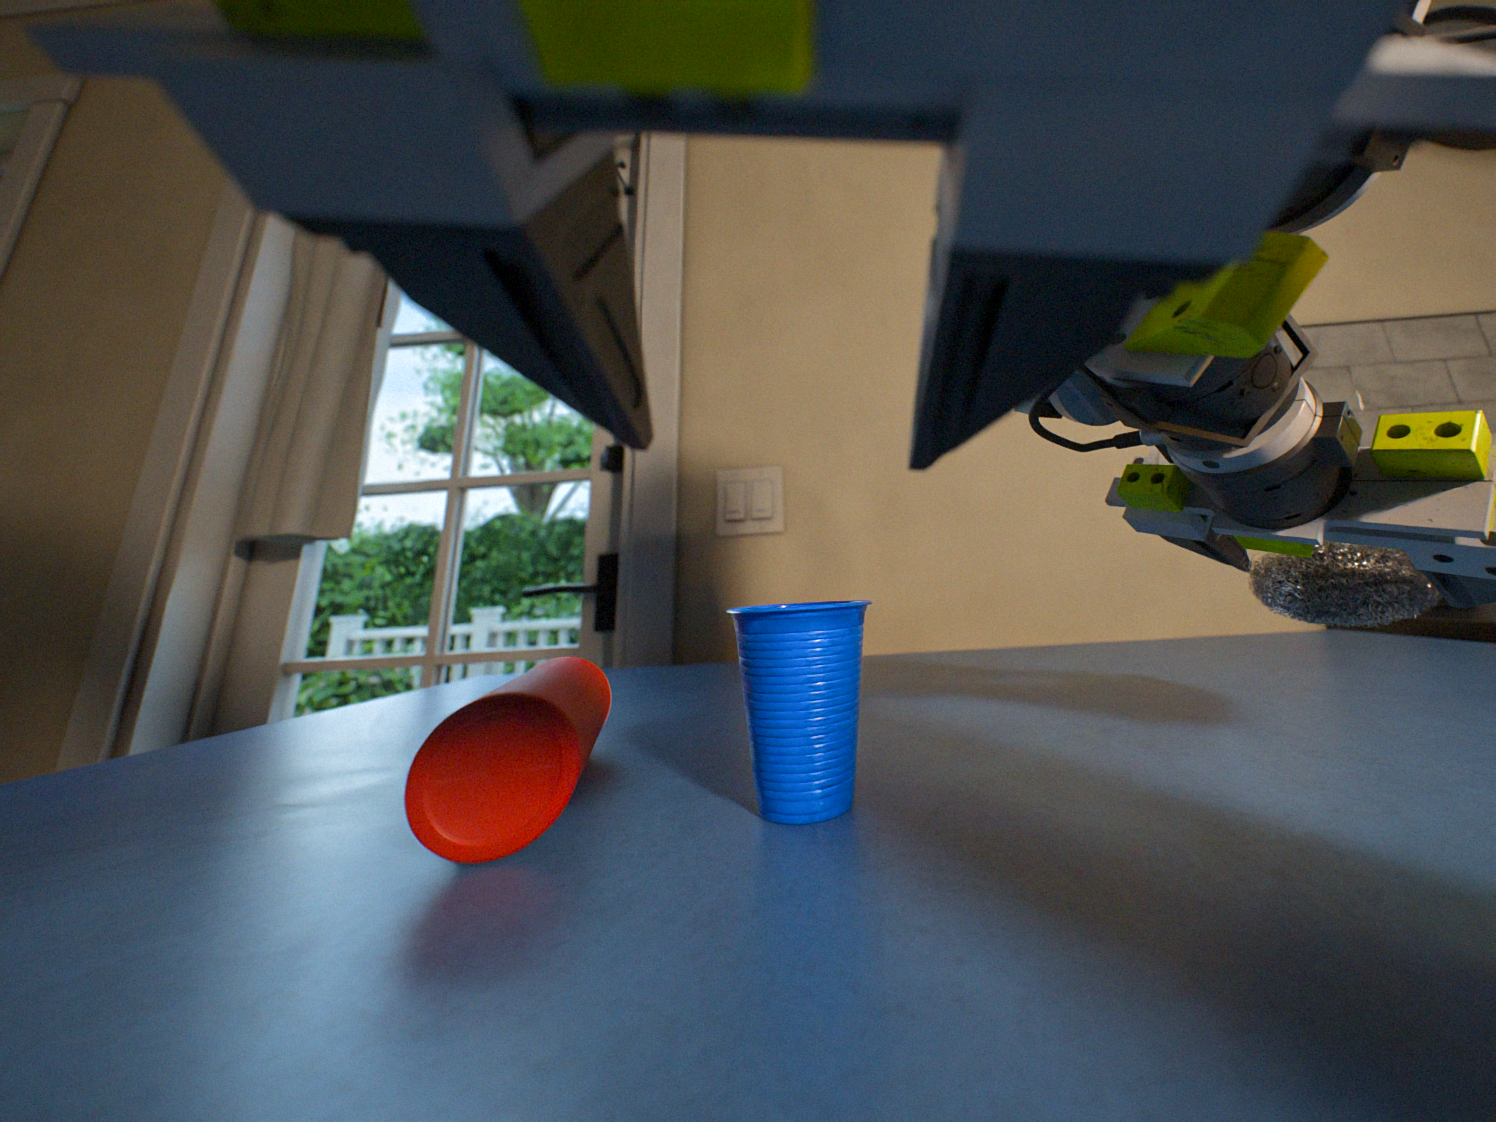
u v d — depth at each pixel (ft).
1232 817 0.644
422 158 0.241
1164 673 1.570
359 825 0.776
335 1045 0.379
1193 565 2.717
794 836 0.661
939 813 0.703
